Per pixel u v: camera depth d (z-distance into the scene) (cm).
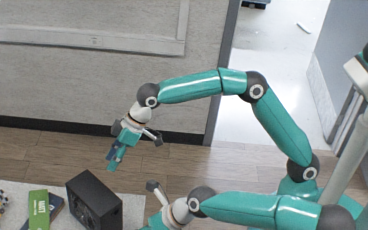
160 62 245.9
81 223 125.8
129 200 135.7
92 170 261.9
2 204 125.0
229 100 333.8
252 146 296.5
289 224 73.8
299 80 368.9
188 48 239.3
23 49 239.2
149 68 248.8
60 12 223.2
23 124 279.9
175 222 91.1
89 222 124.5
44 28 226.4
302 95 351.9
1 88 259.0
